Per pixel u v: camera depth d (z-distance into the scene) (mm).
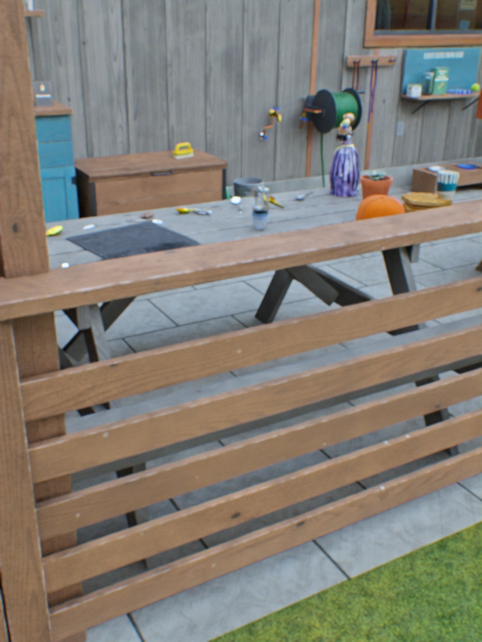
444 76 6124
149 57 4947
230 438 2738
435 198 2760
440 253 4785
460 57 6243
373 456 2086
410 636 1899
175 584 1876
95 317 2149
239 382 2235
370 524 2301
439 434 2205
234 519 1897
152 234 2567
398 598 2019
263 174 5742
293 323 1751
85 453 1589
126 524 2284
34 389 1470
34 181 1371
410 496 2248
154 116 5118
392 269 2744
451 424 2217
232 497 1870
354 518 2148
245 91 5393
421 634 1905
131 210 4655
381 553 2181
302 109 5702
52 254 2371
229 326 3672
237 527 2279
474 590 2050
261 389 1777
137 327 3642
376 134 6157
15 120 1314
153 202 4711
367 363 1932
